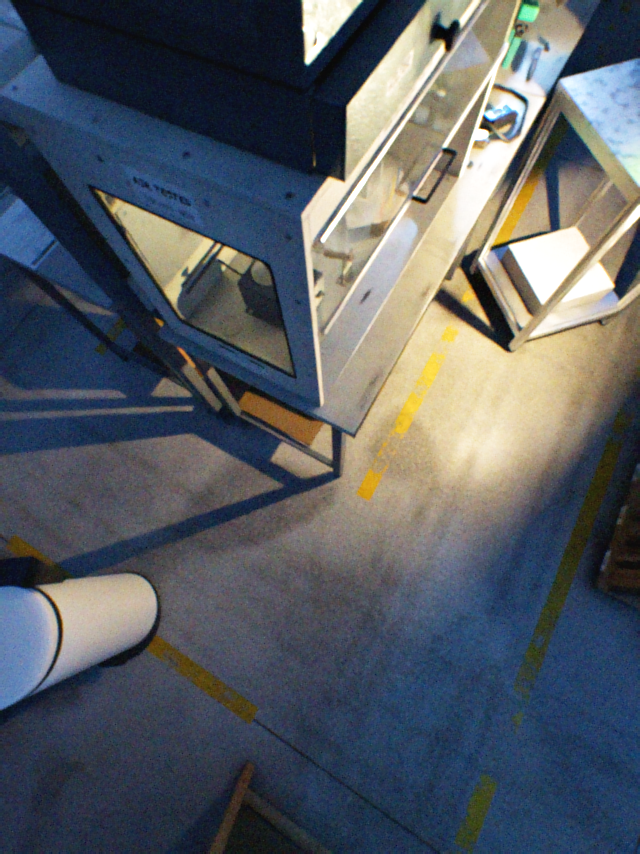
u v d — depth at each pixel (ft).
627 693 5.061
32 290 7.642
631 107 4.046
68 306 5.496
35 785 5.131
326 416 3.327
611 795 4.753
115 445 6.539
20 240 4.135
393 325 3.560
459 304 6.984
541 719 5.029
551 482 5.937
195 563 5.877
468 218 3.882
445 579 5.606
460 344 6.740
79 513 6.217
